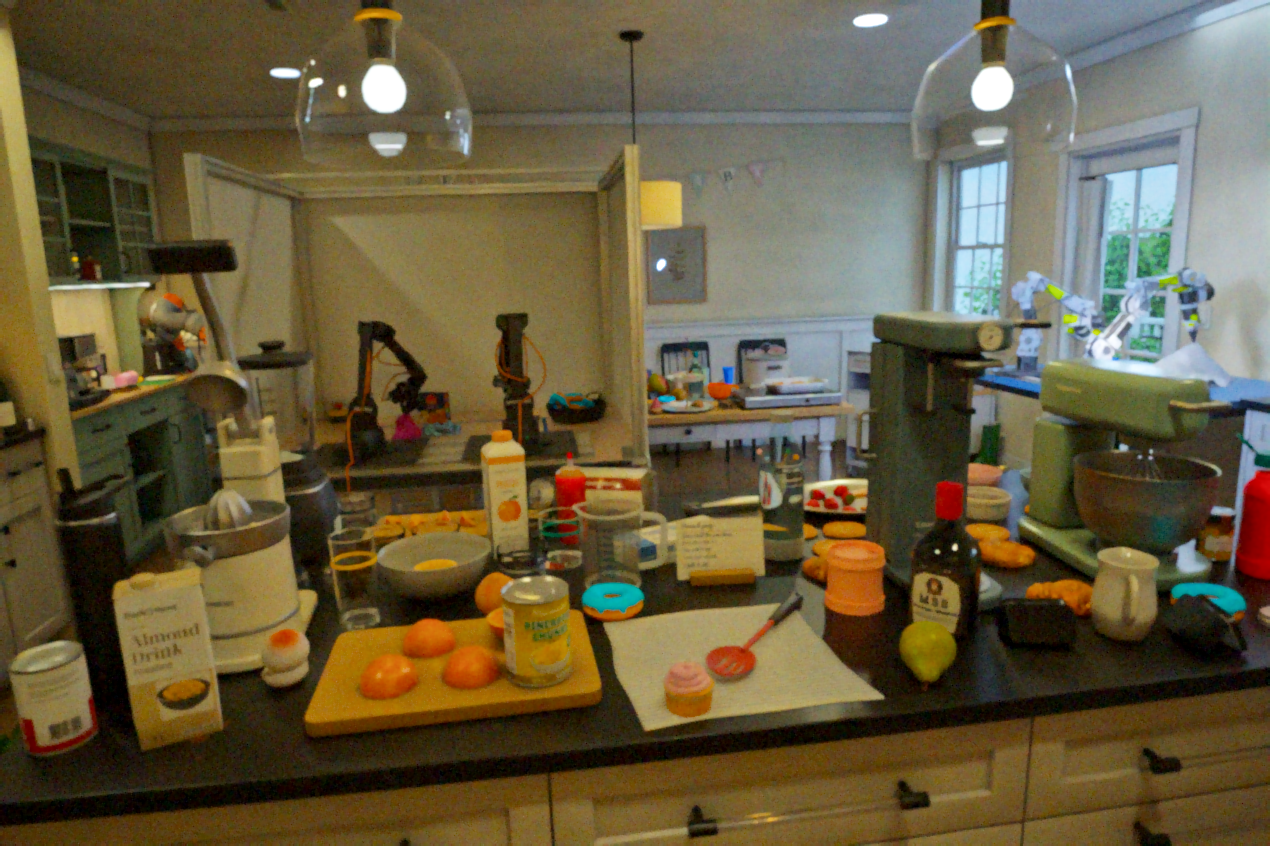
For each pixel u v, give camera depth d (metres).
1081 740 1.042
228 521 1.117
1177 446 4.023
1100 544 1.362
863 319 6.484
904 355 1.275
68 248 3.871
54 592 3.169
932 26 3.948
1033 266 5.099
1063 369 1.434
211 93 4.845
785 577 1.390
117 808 0.850
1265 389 3.195
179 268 1.063
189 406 4.886
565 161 5.957
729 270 6.277
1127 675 1.023
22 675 0.894
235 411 1.158
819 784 0.998
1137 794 1.063
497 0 3.389
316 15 3.487
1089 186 4.526
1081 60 4.501
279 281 3.162
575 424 3.293
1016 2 3.593
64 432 3.212
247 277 2.806
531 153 5.913
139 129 5.405
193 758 0.908
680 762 0.958
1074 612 1.195
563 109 5.764
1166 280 3.195
